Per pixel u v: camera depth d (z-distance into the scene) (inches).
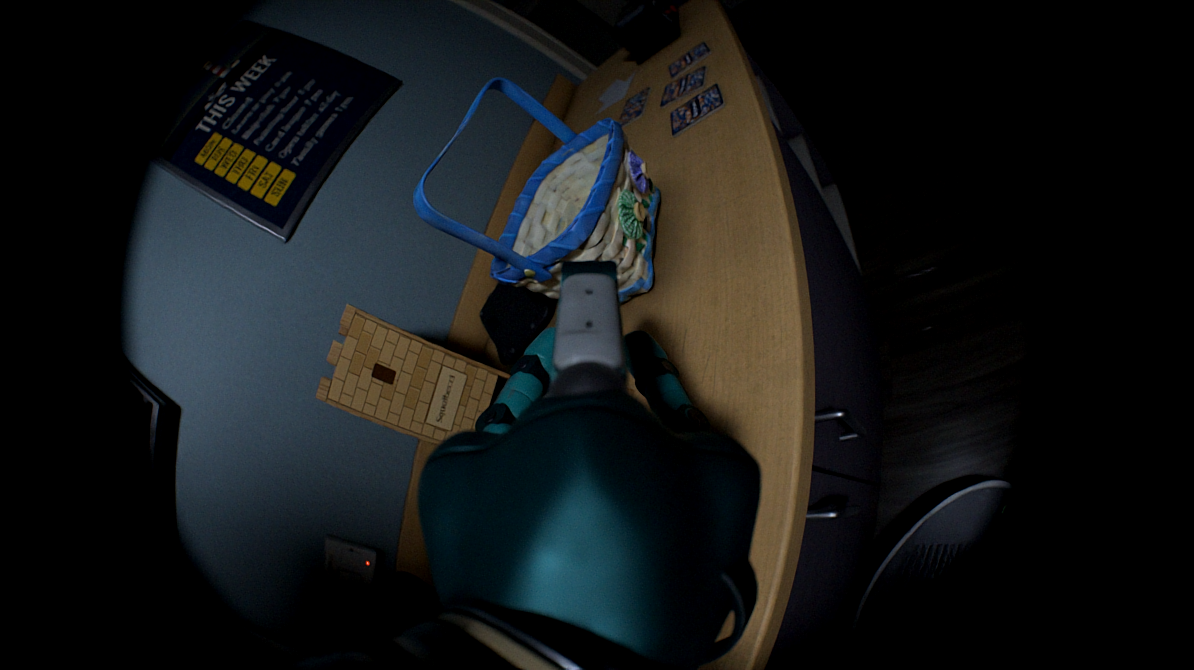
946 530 13.45
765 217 11.51
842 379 15.64
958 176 26.40
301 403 17.84
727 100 15.55
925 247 30.94
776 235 10.90
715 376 10.89
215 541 10.19
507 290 20.59
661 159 18.11
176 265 12.28
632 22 23.05
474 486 3.00
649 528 2.36
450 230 11.20
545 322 20.60
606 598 2.10
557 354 3.78
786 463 7.94
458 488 3.05
